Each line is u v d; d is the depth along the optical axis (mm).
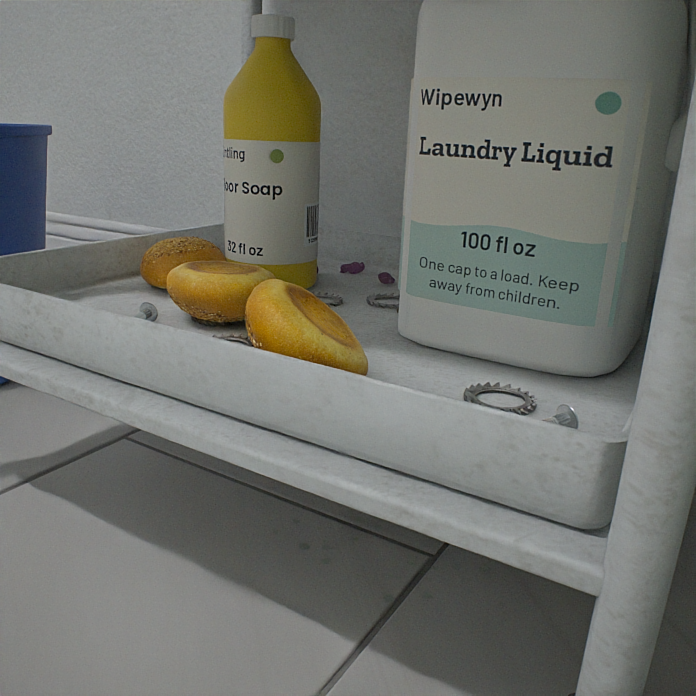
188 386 331
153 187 854
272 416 306
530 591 407
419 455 269
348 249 663
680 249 181
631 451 204
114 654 345
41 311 382
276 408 303
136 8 794
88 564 415
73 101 893
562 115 345
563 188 354
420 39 382
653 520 202
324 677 337
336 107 686
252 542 446
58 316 374
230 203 538
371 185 688
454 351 416
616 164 343
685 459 195
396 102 650
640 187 352
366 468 284
